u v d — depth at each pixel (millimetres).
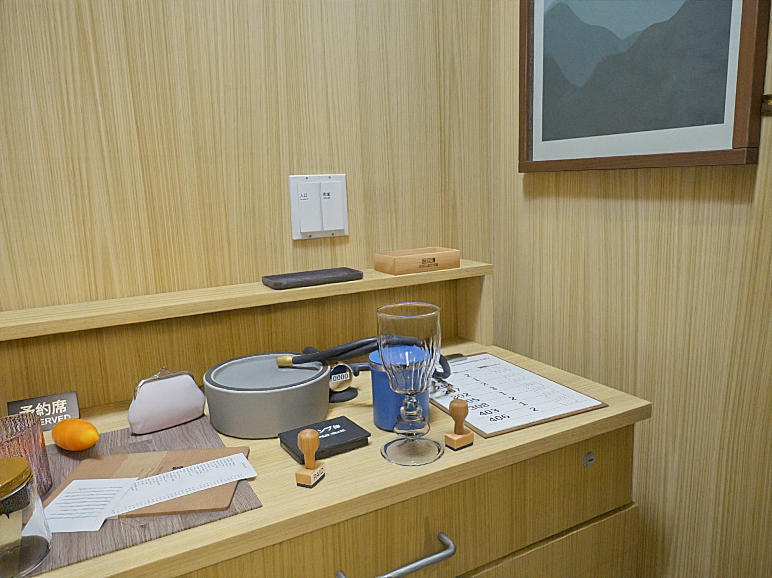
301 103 1075
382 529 693
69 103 900
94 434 743
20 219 891
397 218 1208
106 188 941
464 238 1297
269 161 1062
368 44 1121
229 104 1014
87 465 734
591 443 852
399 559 712
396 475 697
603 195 1045
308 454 677
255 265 1078
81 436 745
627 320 1032
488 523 775
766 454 845
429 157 1223
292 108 1068
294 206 1090
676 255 933
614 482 891
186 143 989
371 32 1120
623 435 885
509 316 1314
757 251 822
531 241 1222
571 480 843
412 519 712
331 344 1146
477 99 1260
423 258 1110
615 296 1048
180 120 980
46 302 924
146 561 554
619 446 884
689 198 902
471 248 1311
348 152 1134
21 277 903
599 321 1088
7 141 869
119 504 641
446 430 815
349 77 1112
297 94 1069
